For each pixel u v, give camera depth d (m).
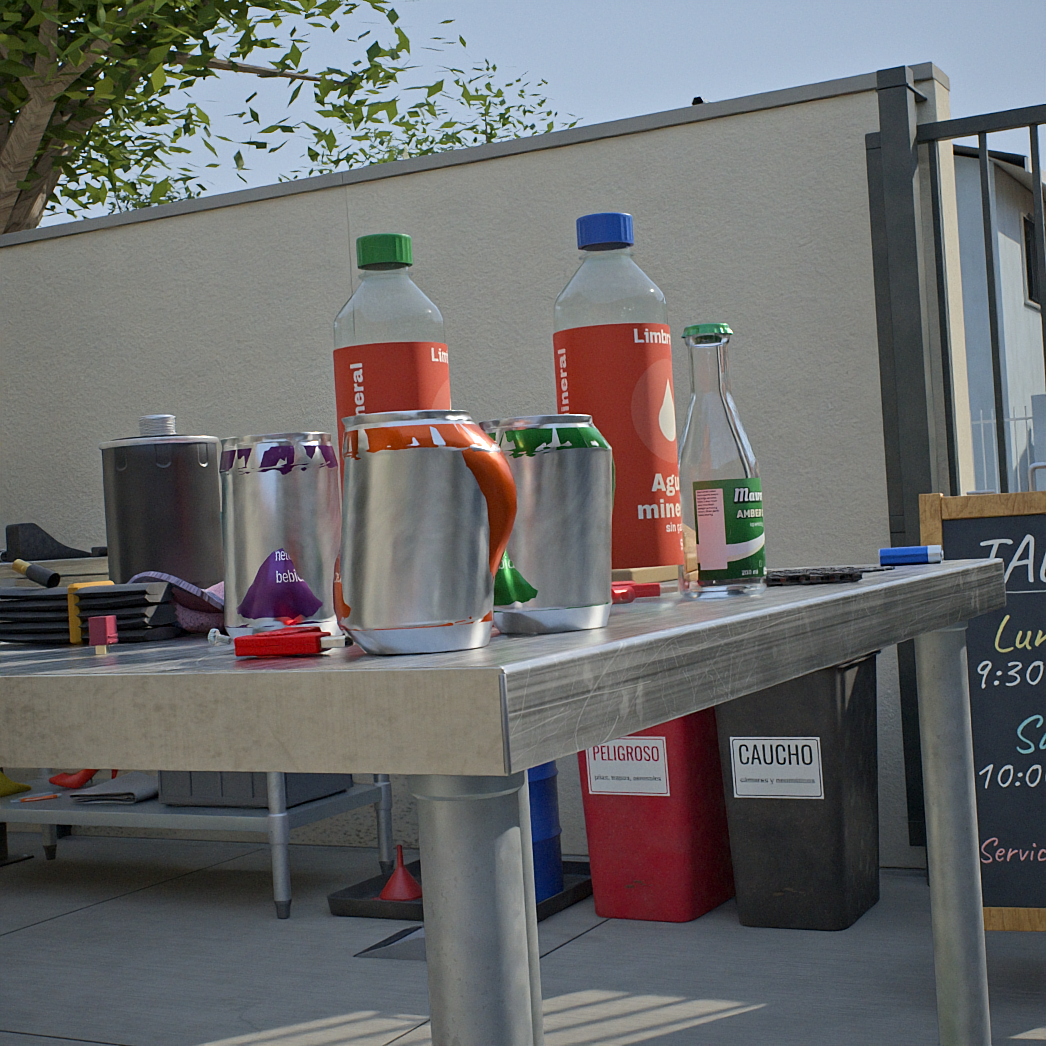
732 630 0.813
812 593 0.985
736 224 4.272
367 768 0.634
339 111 9.657
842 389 4.151
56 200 9.483
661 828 3.694
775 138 4.219
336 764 0.641
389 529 0.688
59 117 9.488
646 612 0.894
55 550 4.389
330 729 0.642
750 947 3.445
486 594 0.701
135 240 5.190
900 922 3.574
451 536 0.688
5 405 5.458
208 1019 3.162
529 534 0.767
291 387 4.925
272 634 0.722
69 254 5.317
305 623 0.775
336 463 0.808
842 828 3.529
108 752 0.694
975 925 1.329
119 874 4.639
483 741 0.610
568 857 4.473
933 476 3.896
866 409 4.123
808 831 3.540
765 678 0.851
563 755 0.645
